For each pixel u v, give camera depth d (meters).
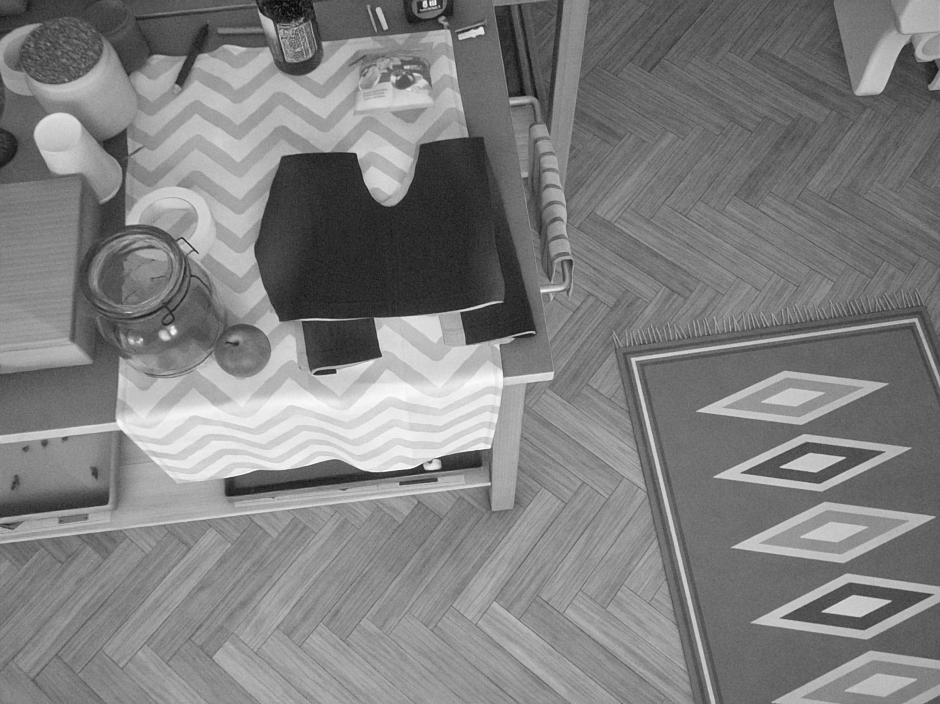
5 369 1.147
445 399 1.175
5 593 1.799
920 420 1.910
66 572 1.814
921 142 2.202
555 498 1.860
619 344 1.997
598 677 1.720
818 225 2.112
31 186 1.184
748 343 1.987
